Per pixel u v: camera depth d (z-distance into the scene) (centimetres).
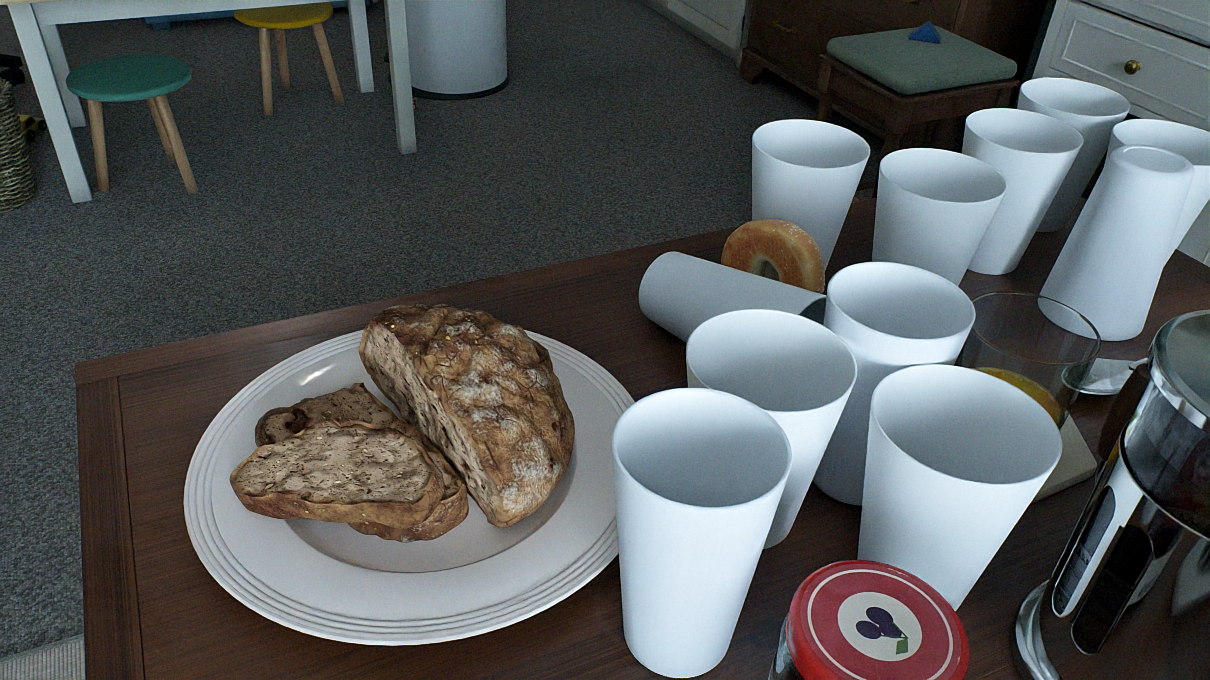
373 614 47.6
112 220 231.0
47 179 246.4
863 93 214.5
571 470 57.5
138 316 199.3
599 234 236.0
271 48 331.9
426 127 283.7
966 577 48.2
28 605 139.7
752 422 44.4
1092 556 43.3
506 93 308.1
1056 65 210.5
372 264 219.9
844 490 57.0
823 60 222.2
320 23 280.2
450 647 48.5
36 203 236.0
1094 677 44.4
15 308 199.7
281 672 46.9
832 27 280.2
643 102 307.0
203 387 64.3
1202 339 39.7
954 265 69.3
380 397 63.3
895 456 44.8
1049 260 83.4
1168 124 79.0
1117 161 68.7
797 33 295.9
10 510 154.4
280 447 53.0
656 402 44.6
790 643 39.7
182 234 227.1
